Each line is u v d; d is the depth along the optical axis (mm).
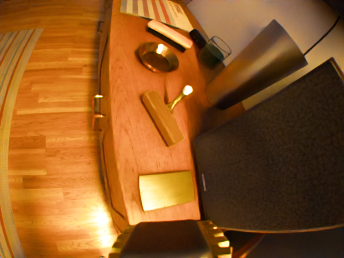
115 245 78
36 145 612
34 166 573
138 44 365
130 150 257
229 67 324
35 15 811
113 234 637
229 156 223
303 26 253
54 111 718
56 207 560
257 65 256
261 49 233
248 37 456
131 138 266
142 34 390
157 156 276
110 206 479
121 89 292
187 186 271
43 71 745
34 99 672
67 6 1024
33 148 598
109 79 291
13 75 617
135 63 334
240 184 197
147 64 317
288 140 139
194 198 277
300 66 202
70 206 598
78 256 501
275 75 246
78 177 673
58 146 674
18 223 411
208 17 617
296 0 229
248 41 461
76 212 600
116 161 243
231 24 510
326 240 93
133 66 328
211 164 257
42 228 476
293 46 177
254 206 169
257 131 181
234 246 238
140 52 329
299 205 111
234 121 218
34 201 510
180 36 409
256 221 160
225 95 357
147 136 282
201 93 399
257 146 179
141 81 322
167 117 274
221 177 233
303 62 189
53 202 562
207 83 431
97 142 785
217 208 230
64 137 705
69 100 782
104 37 550
